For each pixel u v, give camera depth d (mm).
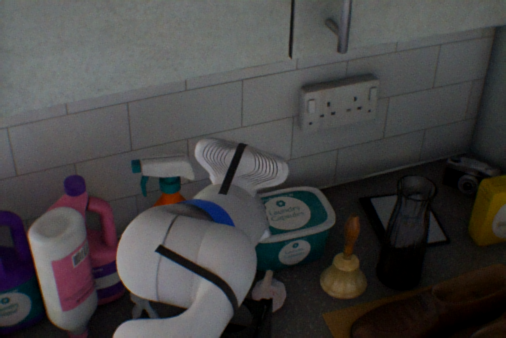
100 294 1268
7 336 1223
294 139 1441
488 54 1500
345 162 1530
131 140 1300
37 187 1283
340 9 897
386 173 1588
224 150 732
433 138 1587
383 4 916
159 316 1274
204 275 552
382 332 1209
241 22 857
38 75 799
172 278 564
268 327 1191
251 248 585
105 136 1275
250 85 1326
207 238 570
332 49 929
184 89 1279
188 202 648
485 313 1253
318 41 914
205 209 639
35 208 1308
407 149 1577
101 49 810
